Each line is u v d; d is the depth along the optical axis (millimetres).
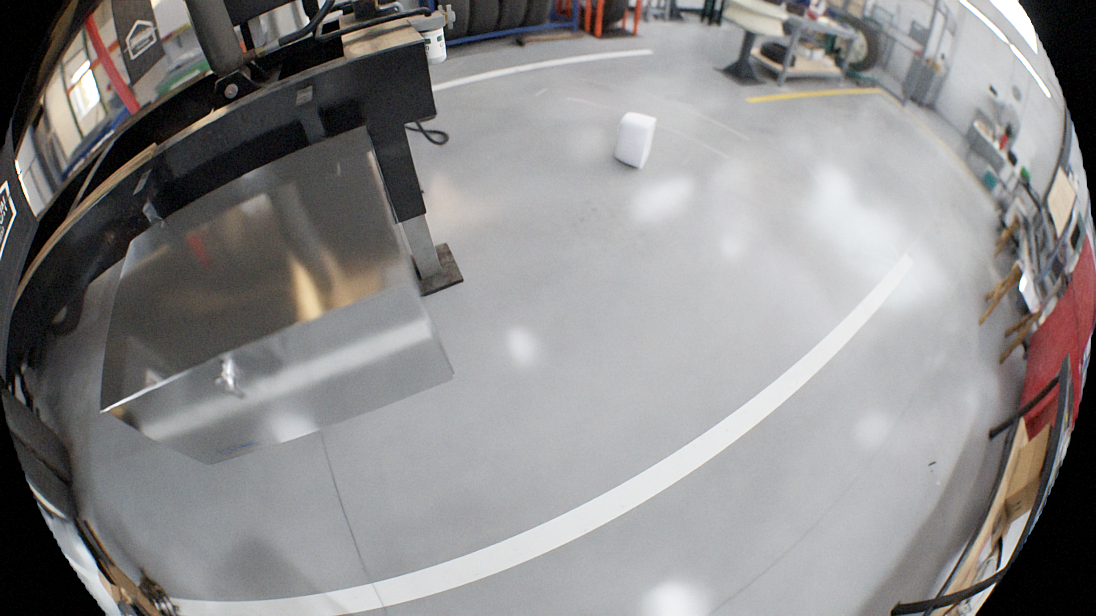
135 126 1065
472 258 1916
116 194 690
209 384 590
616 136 2591
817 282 1833
